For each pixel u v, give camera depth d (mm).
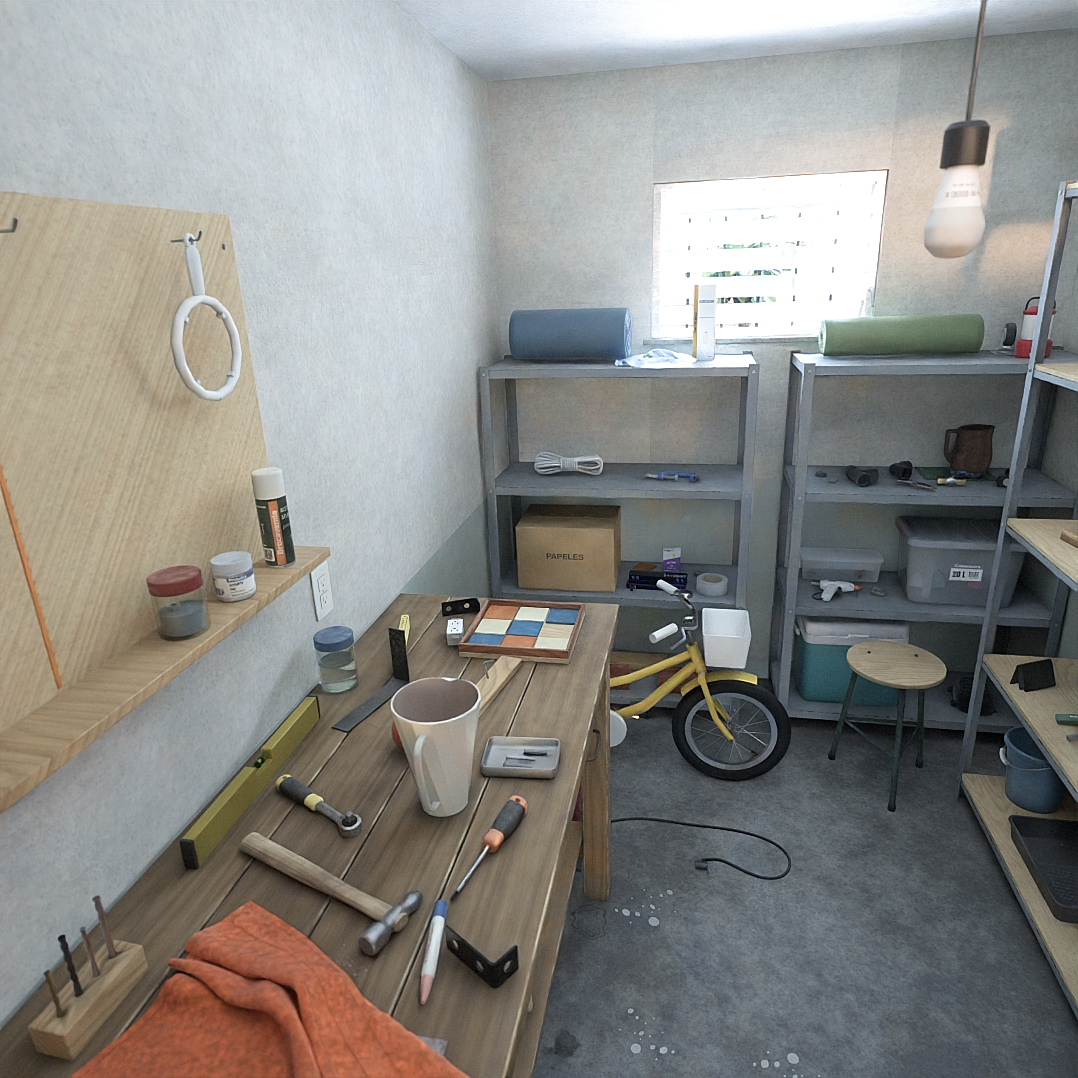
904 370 2387
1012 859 2111
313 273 1542
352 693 1555
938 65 2436
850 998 1839
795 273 2840
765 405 2893
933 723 2759
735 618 2538
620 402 3001
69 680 950
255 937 980
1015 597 2725
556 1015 1825
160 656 1018
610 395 3000
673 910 2110
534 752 1329
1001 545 2186
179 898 1052
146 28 1062
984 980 1872
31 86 884
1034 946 1958
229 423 1259
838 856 2278
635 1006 1840
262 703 1407
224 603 1178
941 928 2021
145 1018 875
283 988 884
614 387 2986
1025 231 2538
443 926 980
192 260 1101
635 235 2786
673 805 2520
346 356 1698
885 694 2841
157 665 994
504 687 1556
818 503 2976
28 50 879
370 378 1826
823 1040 1742
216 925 997
